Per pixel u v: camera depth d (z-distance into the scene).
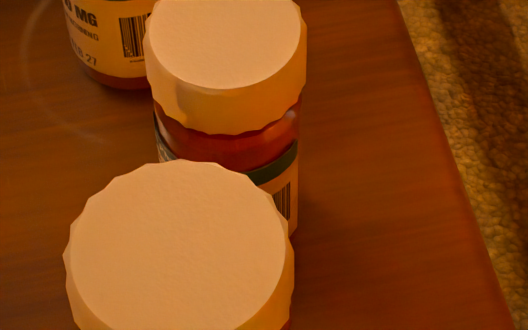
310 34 0.395
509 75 1.168
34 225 0.361
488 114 1.145
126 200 0.258
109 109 0.381
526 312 1.044
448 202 0.363
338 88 0.384
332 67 0.388
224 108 0.296
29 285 0.351
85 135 0.376
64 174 0.369
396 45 0.392
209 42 0.299
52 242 0.358
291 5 0.304
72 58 0.391
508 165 1.117
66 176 0.369
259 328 0.247
